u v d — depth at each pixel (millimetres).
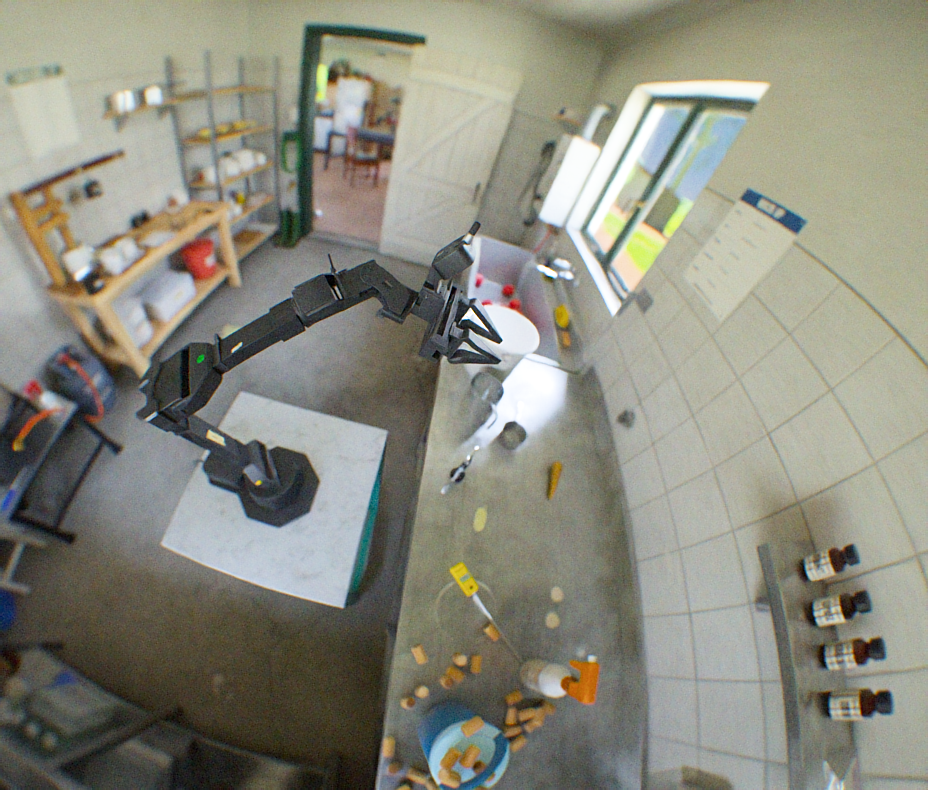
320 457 744
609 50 1272
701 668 395
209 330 1852
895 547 165
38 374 844
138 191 1181
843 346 297
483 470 818
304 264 2593
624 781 367
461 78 1637
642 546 695
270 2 1053
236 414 735
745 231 513
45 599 598
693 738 320
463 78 1636
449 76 1632
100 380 1136
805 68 242
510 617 603
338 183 4180
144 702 604
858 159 212
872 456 231
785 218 400
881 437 221
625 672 548
